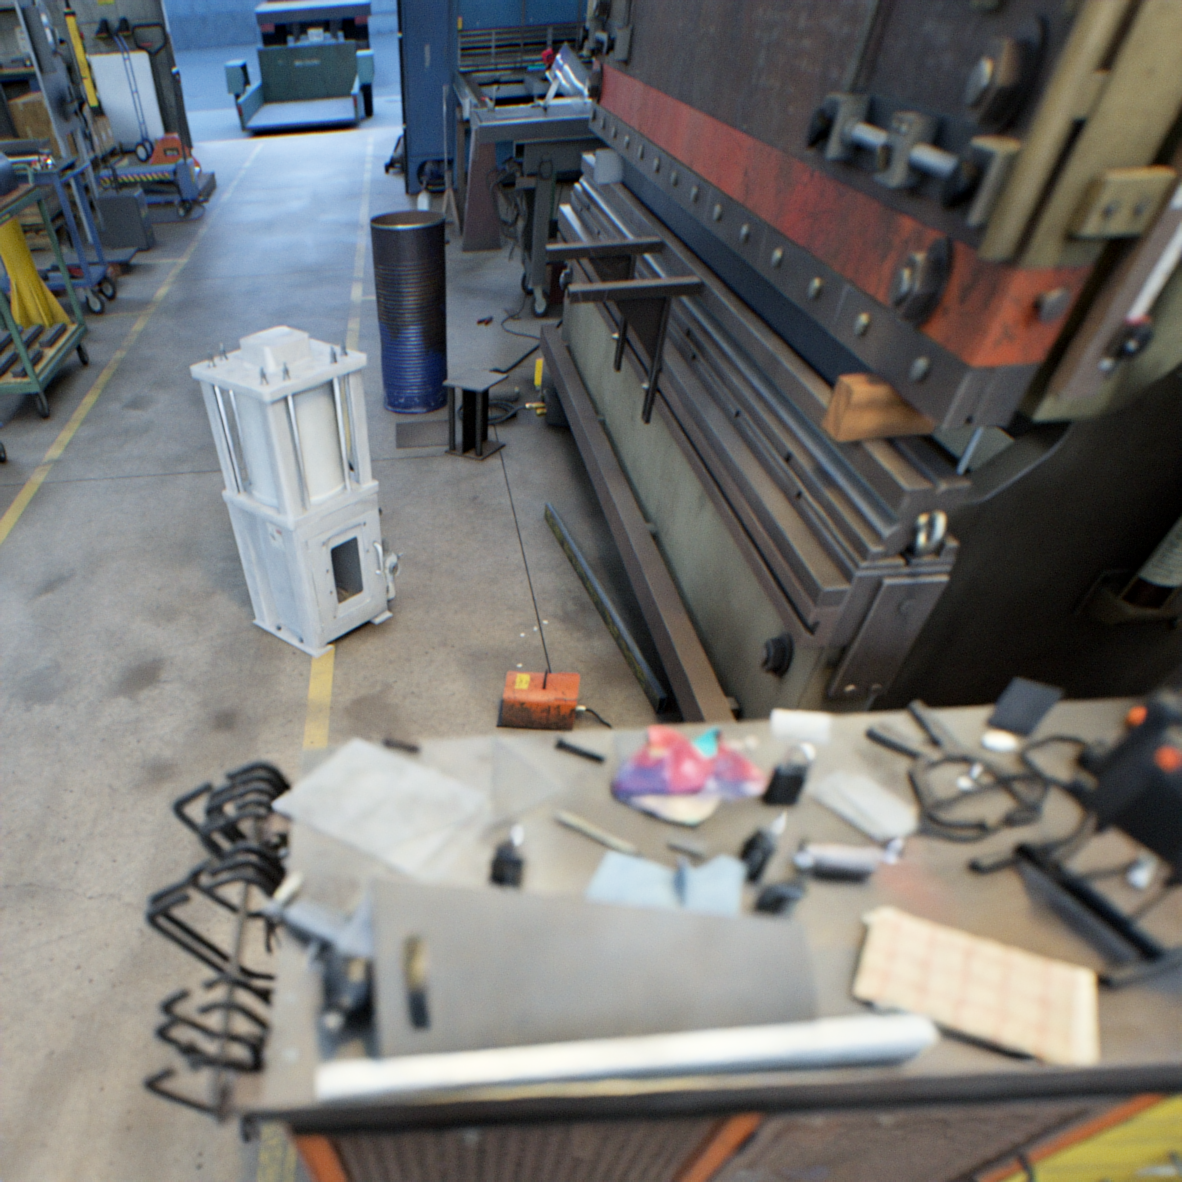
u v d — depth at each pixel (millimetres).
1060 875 843
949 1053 789
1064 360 1180
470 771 1095
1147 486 1597
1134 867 778
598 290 2210
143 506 3717
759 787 1041
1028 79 1051
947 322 1243
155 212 8302
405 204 7885
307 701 2670
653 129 2617
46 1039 1870
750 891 934
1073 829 970
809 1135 890
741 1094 750
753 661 1959
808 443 1679
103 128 9769
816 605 1520
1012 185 1036
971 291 1187
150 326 5616
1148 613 1694
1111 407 1293
